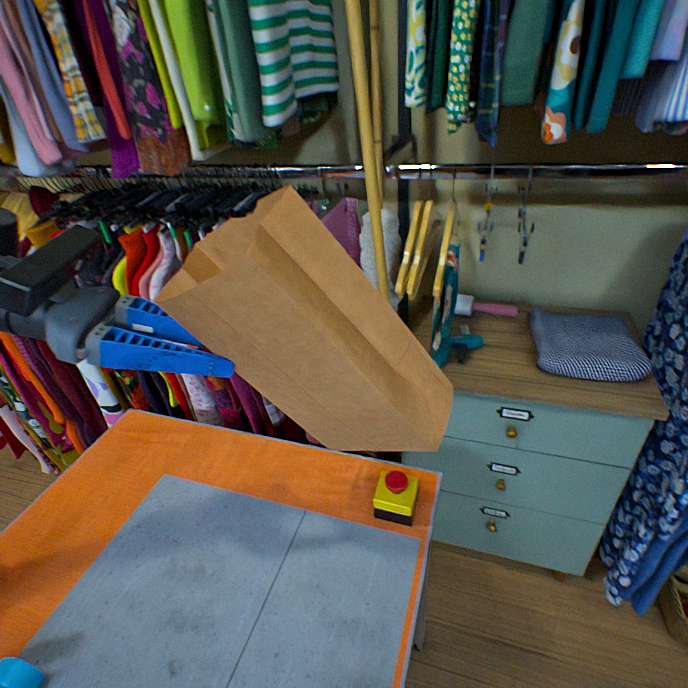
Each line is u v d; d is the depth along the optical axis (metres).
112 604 0.694
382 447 0.475
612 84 0.552
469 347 1.103
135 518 0.823
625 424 0.938
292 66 0.811
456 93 0.608
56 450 1.630
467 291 1.332
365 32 1.039
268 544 0.759
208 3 0.667
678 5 0.504
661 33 0.541
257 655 0.620
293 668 0.604
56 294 0.397
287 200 0.344
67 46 0.722
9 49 0.824
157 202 1.086
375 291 0.404
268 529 0.783
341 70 1.100
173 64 0.731
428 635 1.275
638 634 1.238
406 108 1.091
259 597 0.686
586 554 1.210
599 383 0.965
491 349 1.099
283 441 0.958
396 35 1.024
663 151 0.990
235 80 0.683
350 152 1.207
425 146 1.139
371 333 0.404
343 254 0.379
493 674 1.186
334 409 0.423
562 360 0.977
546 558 1.274
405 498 0.753
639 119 0.668
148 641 0.646
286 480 0.870
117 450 0.974
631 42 0.540
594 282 1.200
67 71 0.755
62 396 1.419
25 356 1.307
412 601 0.665
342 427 0.455
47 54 0.768
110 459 0.953
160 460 0.940
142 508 0.840
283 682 0.591
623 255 1.139
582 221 1.124
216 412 1.213
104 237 1.080
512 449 1.078
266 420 1.204
